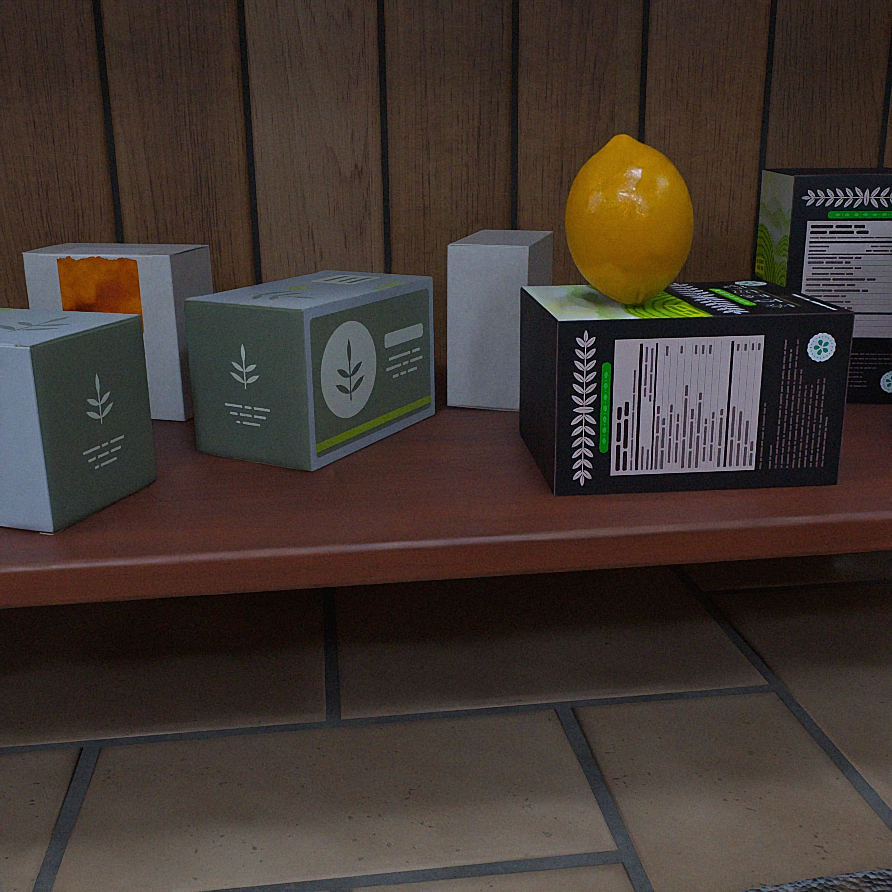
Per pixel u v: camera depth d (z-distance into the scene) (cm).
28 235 75.3
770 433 49.6
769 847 50.9
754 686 66.0
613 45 76.8
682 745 59.4
